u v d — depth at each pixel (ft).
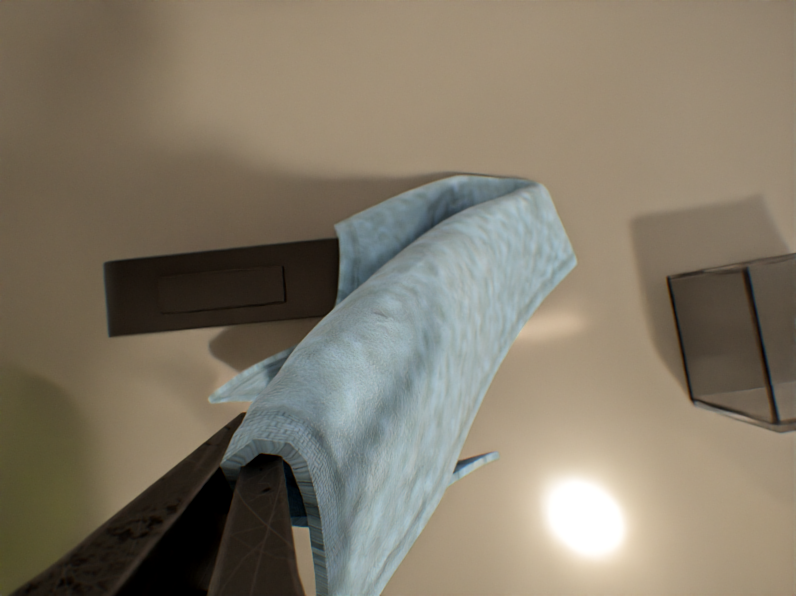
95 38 1.106
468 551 1.022
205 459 0.261
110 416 1.071
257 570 0.195
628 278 1.027
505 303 0.777
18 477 1.076
